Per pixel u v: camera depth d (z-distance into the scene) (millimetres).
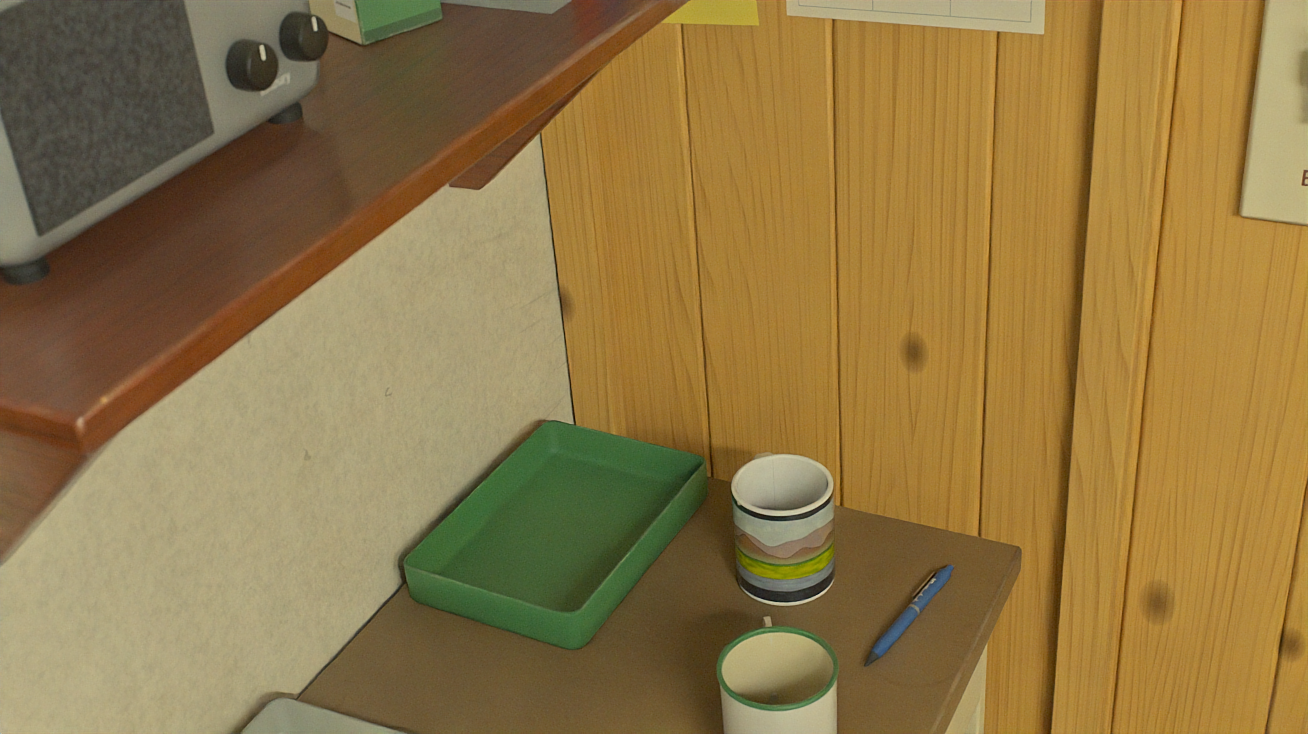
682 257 1477
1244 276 1249
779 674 1181
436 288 1347
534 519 1425
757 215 1418
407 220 1291
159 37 833
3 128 756
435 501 1405
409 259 1303
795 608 1307
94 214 819
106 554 1048
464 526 1401
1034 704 1561
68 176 794
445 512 1423
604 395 1572
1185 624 1437
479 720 1221
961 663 1240
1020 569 1367
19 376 729
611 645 1284
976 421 1426
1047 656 1524
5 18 743
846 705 1209
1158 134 1216
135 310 775
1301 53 1132
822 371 1472
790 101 1346
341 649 1313
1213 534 1377
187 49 852
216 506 1140
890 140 1324
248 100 906
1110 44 1178
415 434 1357
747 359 1503
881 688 1222
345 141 936
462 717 1225
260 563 1197
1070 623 1462
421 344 1341
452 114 960
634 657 1270
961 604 1298
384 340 1291
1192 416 1329
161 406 1071
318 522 1254
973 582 1321
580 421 1603
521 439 1525
